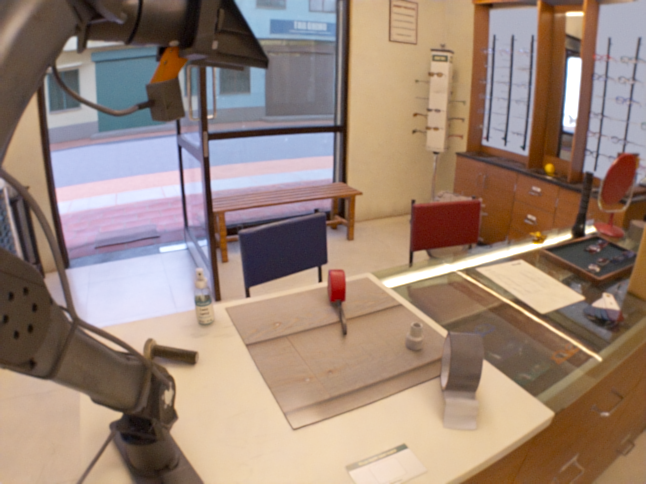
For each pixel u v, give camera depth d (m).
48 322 0.228
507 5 2.962
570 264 0.995
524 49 2.900
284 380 0.629
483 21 3.121
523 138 3.069
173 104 0.383
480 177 3.310
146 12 0.320
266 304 0.843
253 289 2.772
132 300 2.574
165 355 0.650
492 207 3.247
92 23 0.294
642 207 1.769
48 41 0.217
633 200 1.394
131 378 0.368
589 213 2.422
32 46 0.204
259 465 0.475
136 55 10.781
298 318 0.797
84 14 0.248
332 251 3.389
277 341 0.725
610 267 1.010
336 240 3.613
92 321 2.309
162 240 3.556
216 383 0.618
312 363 0.670
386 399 0.594
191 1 0.353
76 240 3.530
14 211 2.263
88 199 4.826
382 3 3.330
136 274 2.925
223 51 0.397
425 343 0.723
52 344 0.246
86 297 2.573
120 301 2.553
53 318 0.248
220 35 0.388
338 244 3.529
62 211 4.376
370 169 3.913
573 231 1.237
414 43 3.609
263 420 0.550
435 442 0.511
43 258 2.825
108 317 2.365
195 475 0.439
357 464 0.479
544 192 2.746
